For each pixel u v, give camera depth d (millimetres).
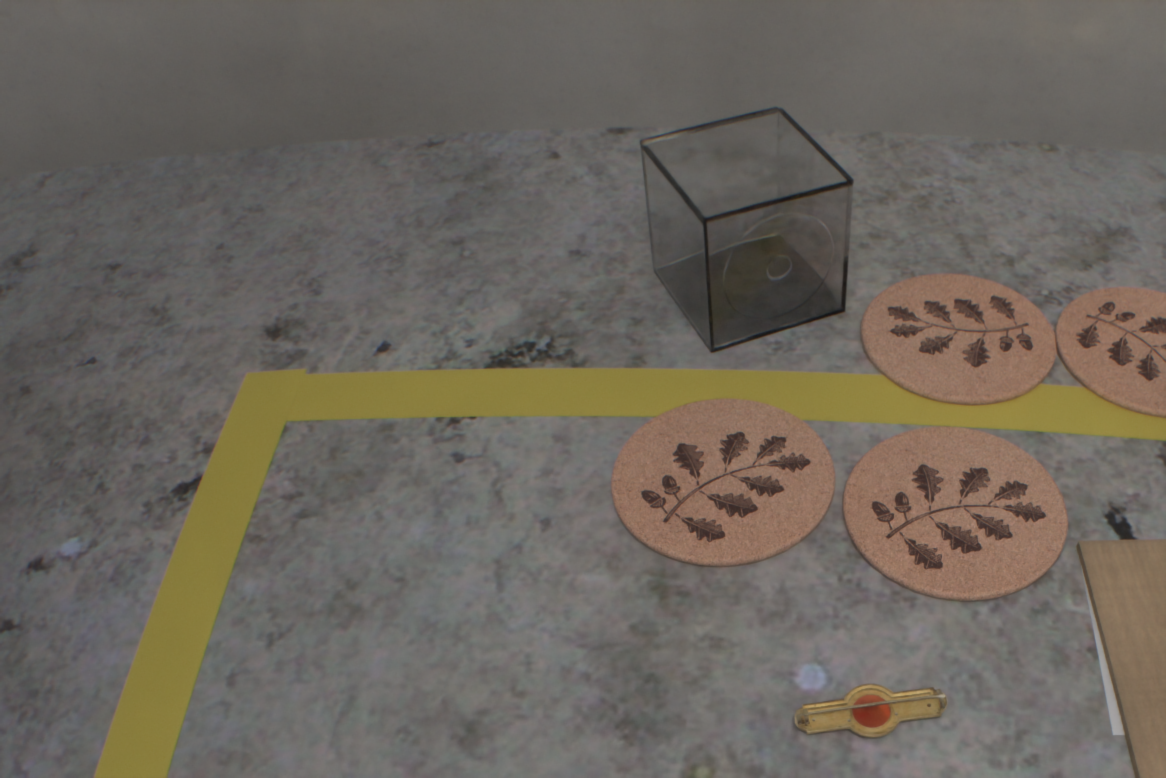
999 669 415
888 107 716
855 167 581
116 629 410
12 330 504
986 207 566
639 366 490
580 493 450
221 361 490
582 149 584
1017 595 433
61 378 485
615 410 475
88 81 649
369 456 459
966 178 580
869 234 548
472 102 701
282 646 408
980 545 438
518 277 522
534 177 568
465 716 396
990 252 545
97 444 461
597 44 667
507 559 432
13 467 454
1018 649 420
